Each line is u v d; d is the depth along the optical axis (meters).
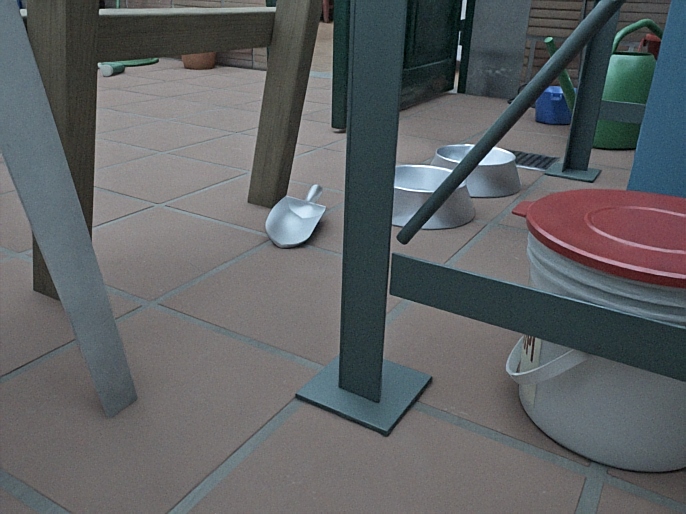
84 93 0.639
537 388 0.545
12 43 0.452
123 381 0.563
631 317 0.429
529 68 2.187
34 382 0.600
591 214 0.531
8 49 0.450
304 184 1.223
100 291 0.534
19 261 0.850
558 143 1.616
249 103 2.016
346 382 0.587
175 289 0.790
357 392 0.583
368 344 0.556
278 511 0.462
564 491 0.490
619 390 0.481
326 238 0.961
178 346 0.665
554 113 1.817
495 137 0.441
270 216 0.952
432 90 2.148
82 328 0.521
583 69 1.254
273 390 0.597
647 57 1.501
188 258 0.877
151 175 1.241
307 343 0.678
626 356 0.440
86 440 0.527
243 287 0.798
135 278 0.814
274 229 0.951
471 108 2.055
